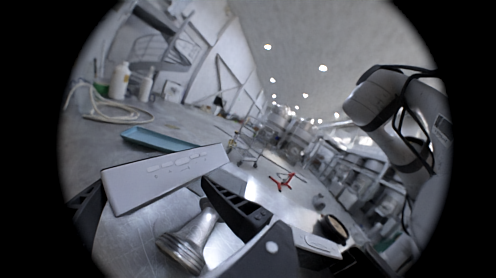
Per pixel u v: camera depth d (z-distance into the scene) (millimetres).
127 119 198
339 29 2133
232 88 9039
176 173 73
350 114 126
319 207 2028
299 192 2497
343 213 2402
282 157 6391
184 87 4955
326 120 13089
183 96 5225
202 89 6330
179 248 53
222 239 124
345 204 2797
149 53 2141
